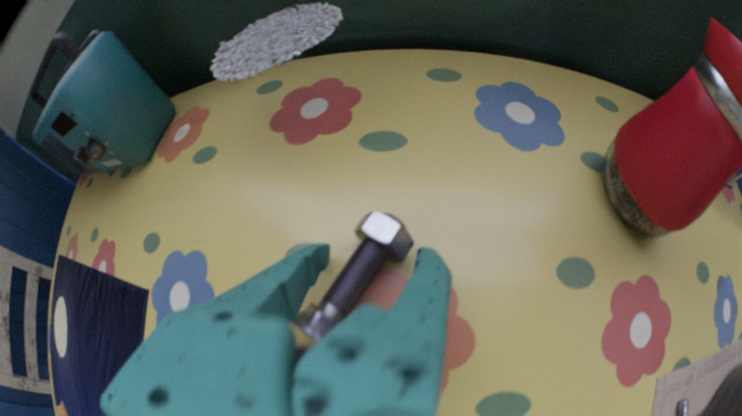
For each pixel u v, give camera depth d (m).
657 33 0.092
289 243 0.128
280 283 0.078
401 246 0.105
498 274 0.113
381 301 0.115
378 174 0.135
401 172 0.134
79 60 0.061
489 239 0.119
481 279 0.113
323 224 0.130
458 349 0.105
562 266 0.110
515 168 0.129
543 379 0.096
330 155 0.142
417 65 0.162
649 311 0.095
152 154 0.172
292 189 0.138
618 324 0.097
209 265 0.130
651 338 0.090
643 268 0.103
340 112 0.153
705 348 0.076
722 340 0.071
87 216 0.171
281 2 0.148
